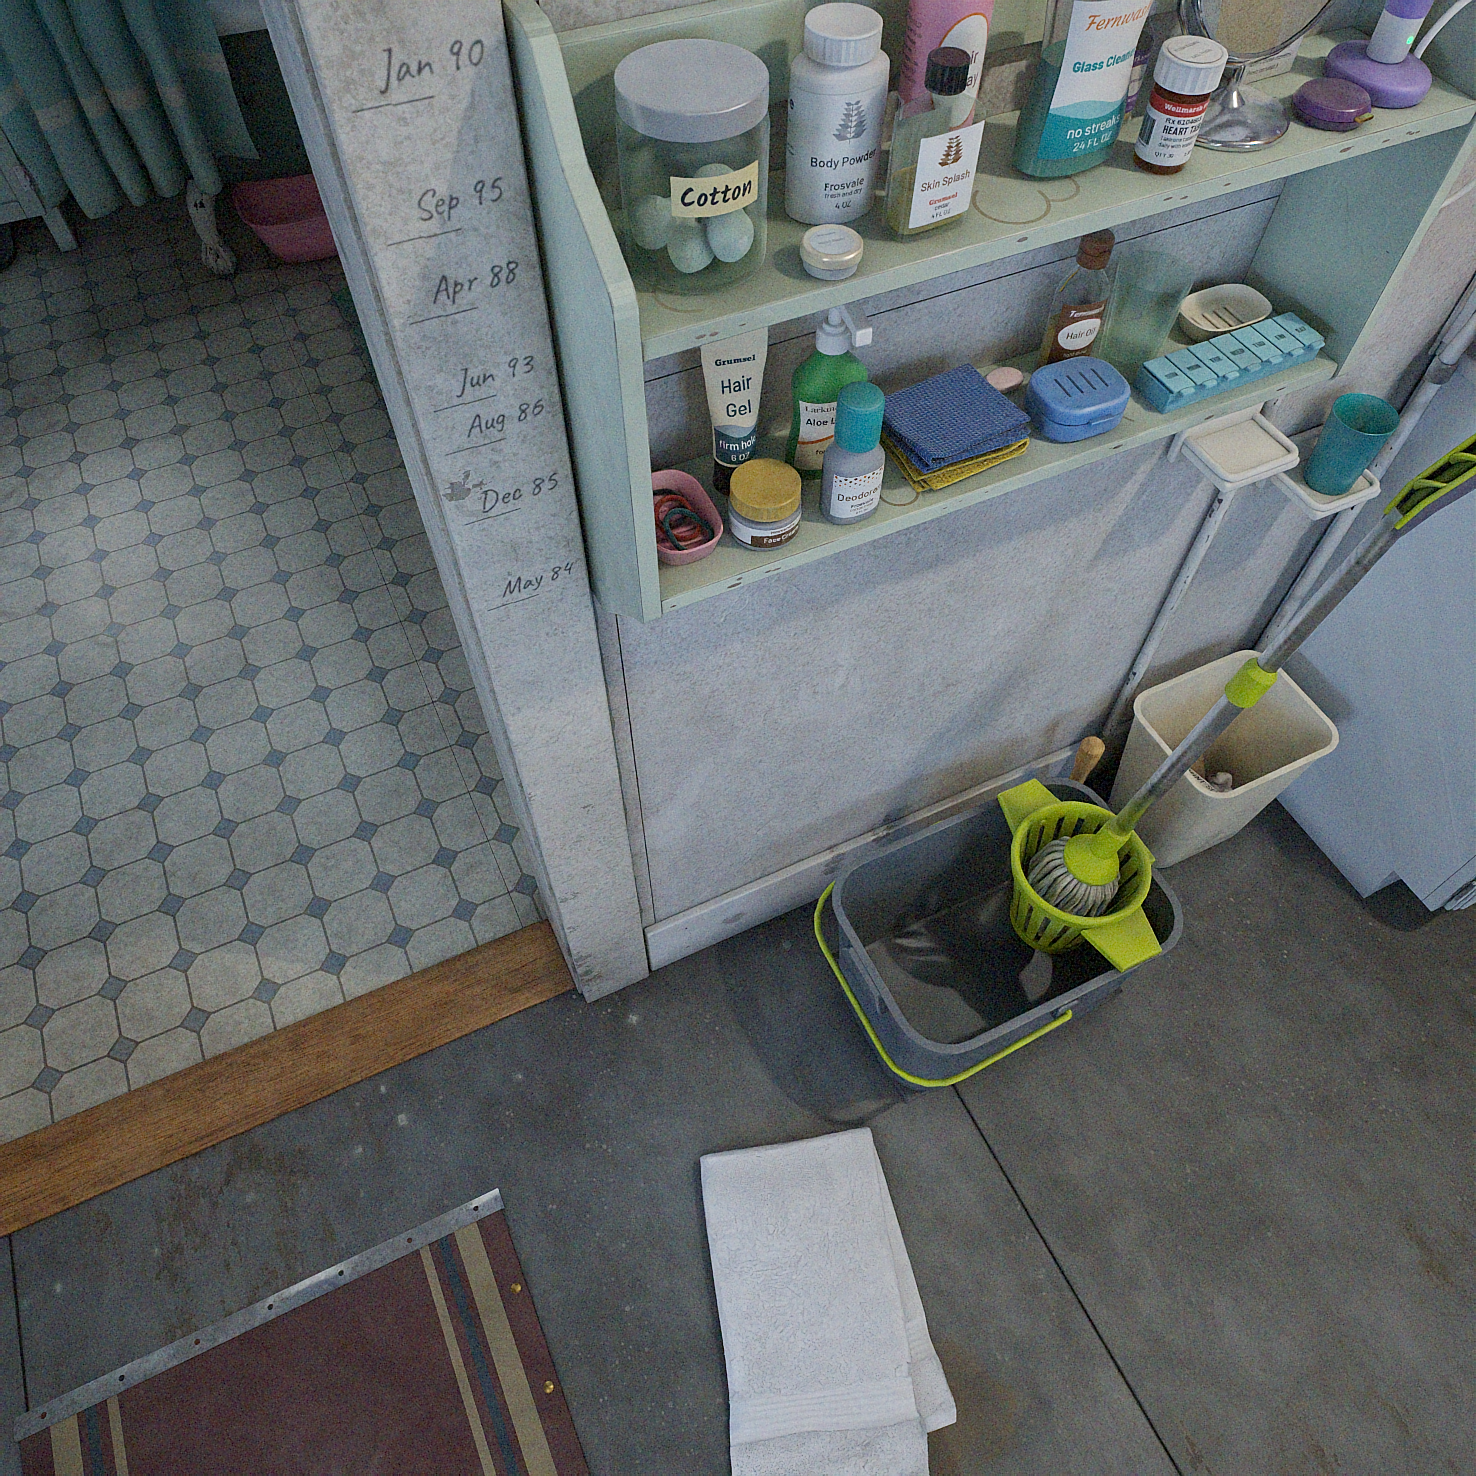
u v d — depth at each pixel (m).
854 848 1.640
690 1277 1.425
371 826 1.795
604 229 0.604
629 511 0.737
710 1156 1.490
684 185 0.601
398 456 2.289
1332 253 0.952
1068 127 0.703
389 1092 1.554
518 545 0.868
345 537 2.158
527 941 1.680
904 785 1.584
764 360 0.802
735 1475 1.297
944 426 0.884
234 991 1.635
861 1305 1.389
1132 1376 1.368
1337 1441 1.331
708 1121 1.536
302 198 2.762
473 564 0.862
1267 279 1.023
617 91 0.588
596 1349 1.378
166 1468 1.301
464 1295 1.407
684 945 1.635
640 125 0.586
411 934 1.689
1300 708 1.622
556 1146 1.515
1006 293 0.923
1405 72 0.786
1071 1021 1.598
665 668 1.113
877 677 1.315
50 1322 1.389
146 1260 1.430
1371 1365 1.377
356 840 1.780
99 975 1.647
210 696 1.939
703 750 1.266
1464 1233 1.465
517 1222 1.460
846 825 1.601
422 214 0.637
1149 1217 1.472
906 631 1.264
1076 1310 1.408
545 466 0.820
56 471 2.254
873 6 0.667
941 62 0.617
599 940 1.482
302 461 2.278
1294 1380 1.367
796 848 1.585
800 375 0.824
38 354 2.464
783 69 0.672
